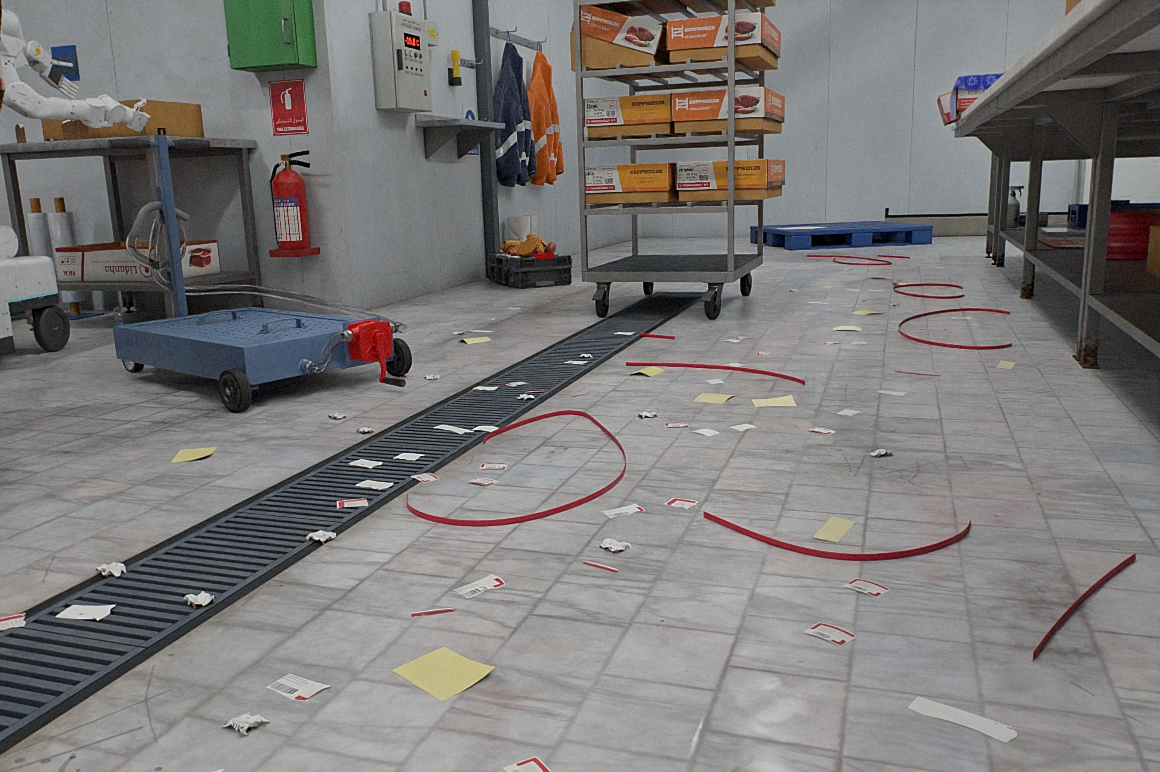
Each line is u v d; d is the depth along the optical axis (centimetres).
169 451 229.6
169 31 462.3
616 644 127.4
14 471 217.3
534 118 658.9
